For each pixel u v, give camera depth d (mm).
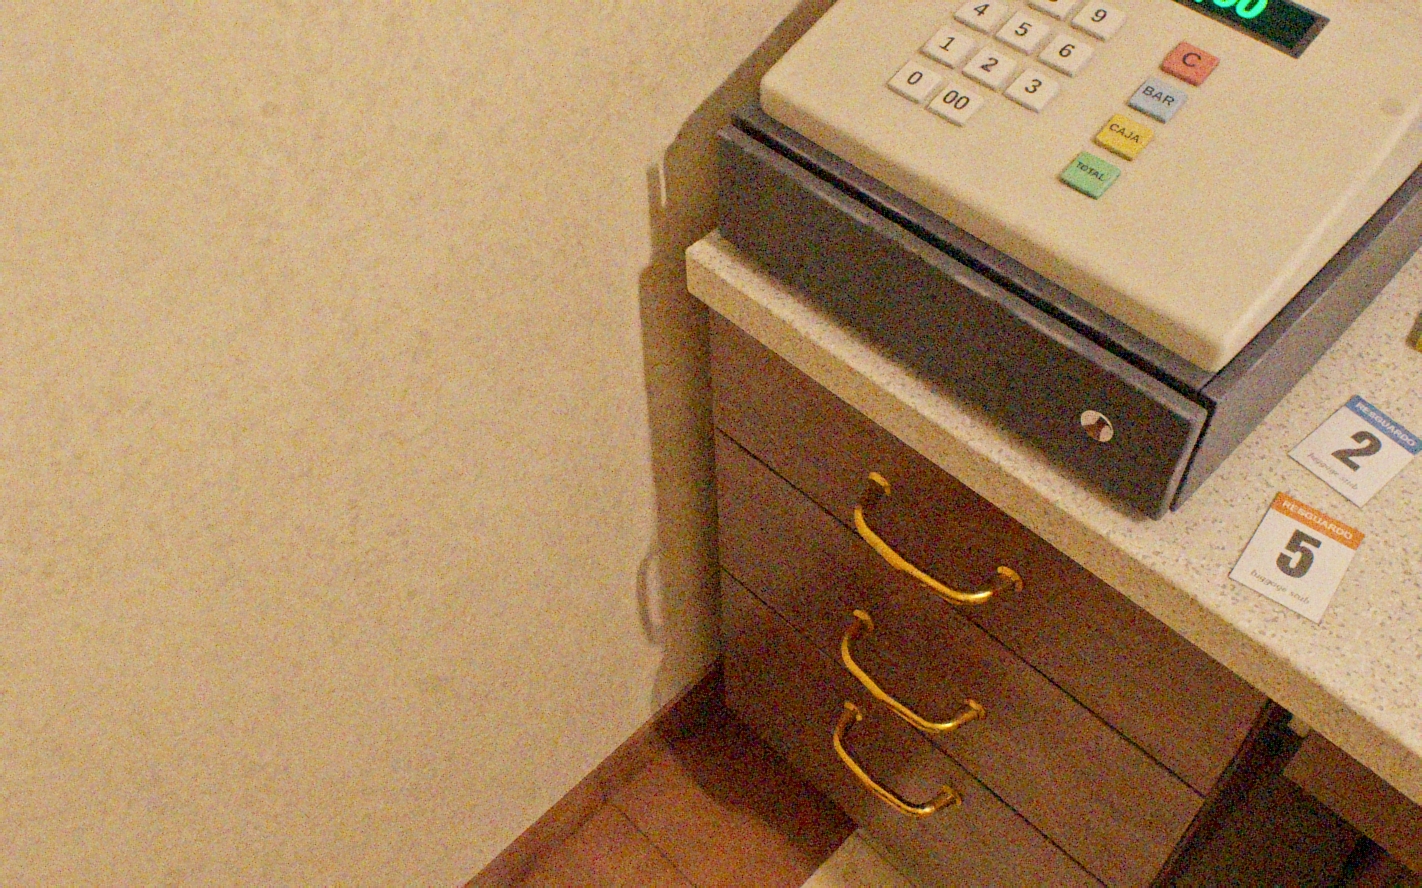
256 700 893
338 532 857
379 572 913
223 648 838
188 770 881
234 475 760
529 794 1292
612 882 1378
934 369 771
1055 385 700
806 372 846
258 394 739
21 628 706
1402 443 747
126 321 648
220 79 611
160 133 604
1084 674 846
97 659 762
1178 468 670
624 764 1407
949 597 832
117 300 637
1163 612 718
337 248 721
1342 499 726
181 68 593
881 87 756
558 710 1235
